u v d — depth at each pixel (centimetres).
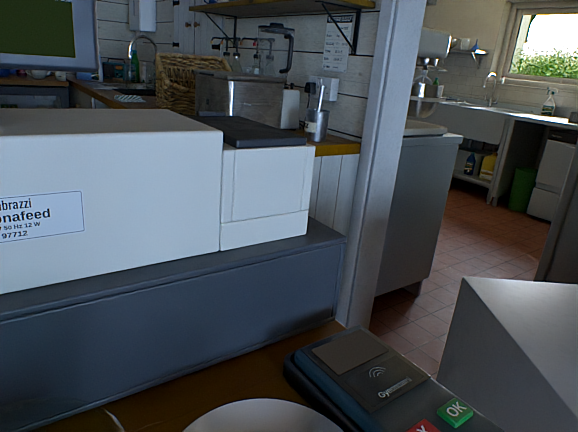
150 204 29.7
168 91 184.1
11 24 23.5
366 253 173.4
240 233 35.1
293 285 37.9
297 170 36.4
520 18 442.9
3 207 24.4
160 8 314.4
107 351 29.2
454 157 211.0
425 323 209.0
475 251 301.9
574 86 407.1
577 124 347.1
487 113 406.3
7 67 24.2
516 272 274.4
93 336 28.2
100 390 29.9
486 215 384.5
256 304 36.0
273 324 38.1
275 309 37.6
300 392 33.2
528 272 276.0
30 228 25.6
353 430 28.6
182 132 29.4
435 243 227.1
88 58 26.4
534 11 430.5
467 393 65.7
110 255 29.2
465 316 68.6
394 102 153.8
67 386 28.3
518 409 52.3
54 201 25.9
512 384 54.0
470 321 66.7
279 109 141.8
